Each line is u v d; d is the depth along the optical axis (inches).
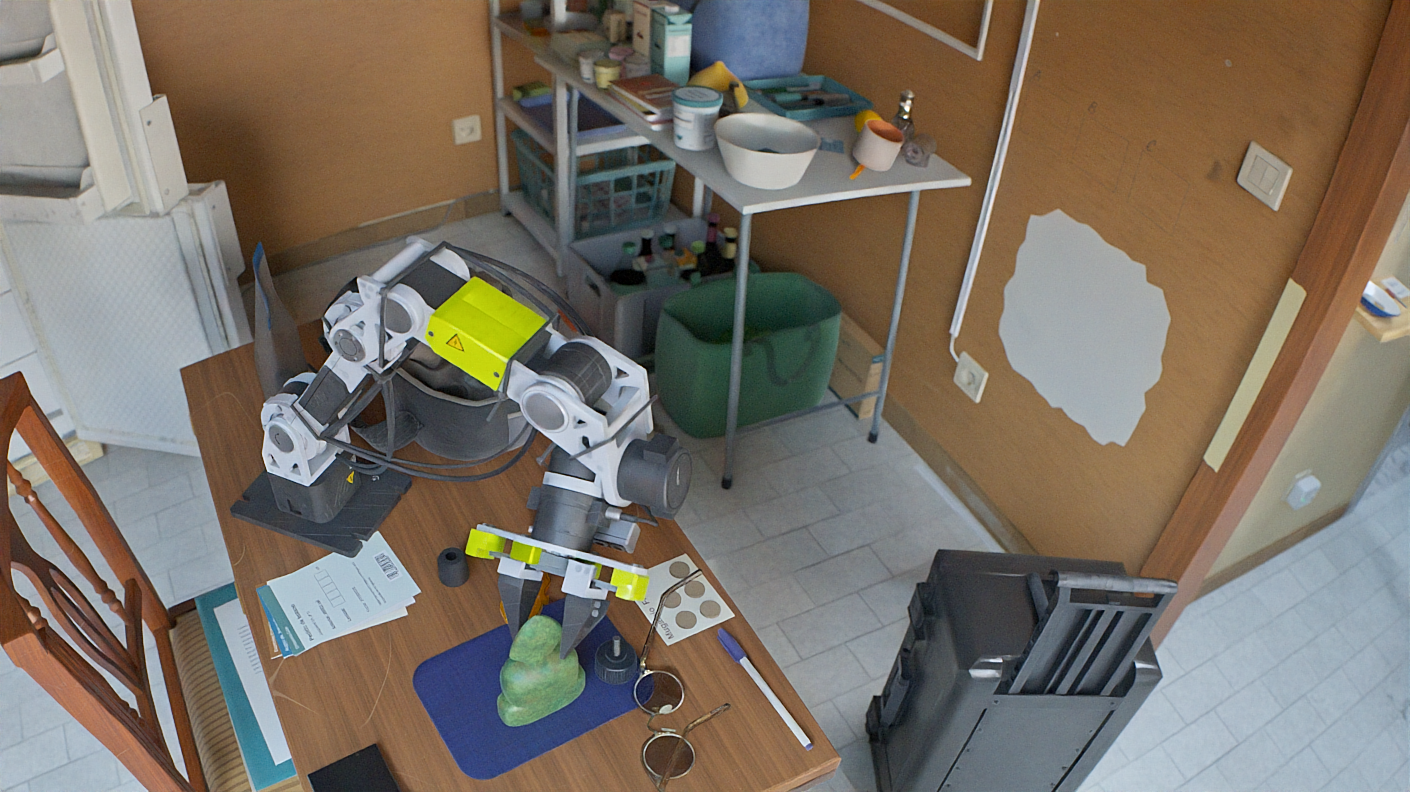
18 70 42.72
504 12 90.68
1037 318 66.47
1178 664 75.16
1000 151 60.98
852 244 83.66
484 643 39.10
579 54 70.84
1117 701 52.16
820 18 70.82
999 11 53.35
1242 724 71.80
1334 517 84.36
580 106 96.61
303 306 102.07
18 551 37.78
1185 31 40.73
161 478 87.12
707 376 81.34
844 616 77.48
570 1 88.85
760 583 79.26
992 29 54.99
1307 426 62.09
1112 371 61.63
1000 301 69.44
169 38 76.71
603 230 102.72
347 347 32.14
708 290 84.34
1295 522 79.26
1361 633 77.59
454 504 43.38
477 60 94.70
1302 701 73.08
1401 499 89.52
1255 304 47.05
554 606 40.09
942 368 79.97
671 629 39.50
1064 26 49.09
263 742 49.87
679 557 41.58
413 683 38.08
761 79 72.39
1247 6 35.52
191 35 77.63
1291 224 41.55
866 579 79.60
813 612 77.67
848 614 77.59
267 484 43.74
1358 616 78.80
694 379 82.11
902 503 84.53
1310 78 34.64
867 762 70.24
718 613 39.79
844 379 89.80
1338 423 65.23
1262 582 80.71
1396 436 75.81
